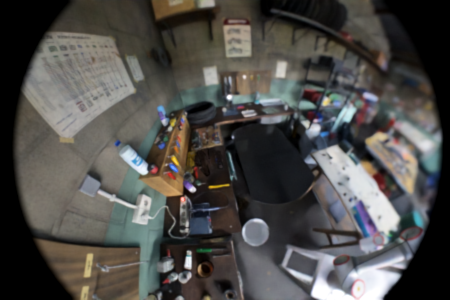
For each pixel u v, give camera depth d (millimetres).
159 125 878
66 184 116
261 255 883
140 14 380
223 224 599
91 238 133
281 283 581
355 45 685
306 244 844
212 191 781
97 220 188
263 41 1131
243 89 1715
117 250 199
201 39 1031
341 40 732
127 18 281
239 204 1415
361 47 681
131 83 494
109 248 172
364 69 1252
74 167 157
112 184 318
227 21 883
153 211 553
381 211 321
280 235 1018
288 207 1264
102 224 201
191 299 237
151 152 664
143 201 458
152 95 777
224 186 804
